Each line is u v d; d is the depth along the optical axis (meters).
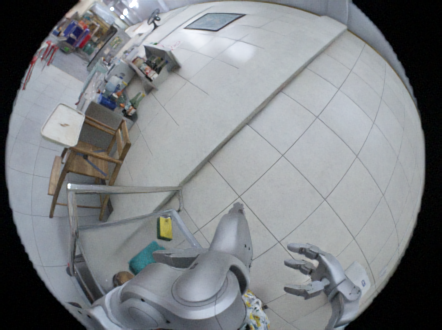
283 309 0.369
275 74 0.587
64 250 0.373
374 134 0.375
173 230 0.513
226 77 0.770
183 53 1.034
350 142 0.440
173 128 0.838
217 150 0.668
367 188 0.366
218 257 0.091
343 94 0.475
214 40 0.922
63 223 0.498
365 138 0.402
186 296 0.053
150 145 0.892
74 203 0.178
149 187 0.433
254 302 0.331
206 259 0.089
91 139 0.810
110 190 0.282
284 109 0.597
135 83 1.261
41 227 0.282
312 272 0.184
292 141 0.558
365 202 0.358
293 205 0.504
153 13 1.381
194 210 0.669
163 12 2.208
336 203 0.427
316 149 0.508
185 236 0.539
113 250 0.248
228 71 0.776
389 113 0.310
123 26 5.047
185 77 0.918
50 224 0.379
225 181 0.641
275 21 0.738
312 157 0.510
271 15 0.774
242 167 0.623
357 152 0.417
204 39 0.981
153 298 0.051
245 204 0.585
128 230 0.342
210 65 0.851
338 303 0.063
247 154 0.627
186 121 0.731
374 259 0.224
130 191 0.348
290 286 0.150
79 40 1.562
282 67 0.579
